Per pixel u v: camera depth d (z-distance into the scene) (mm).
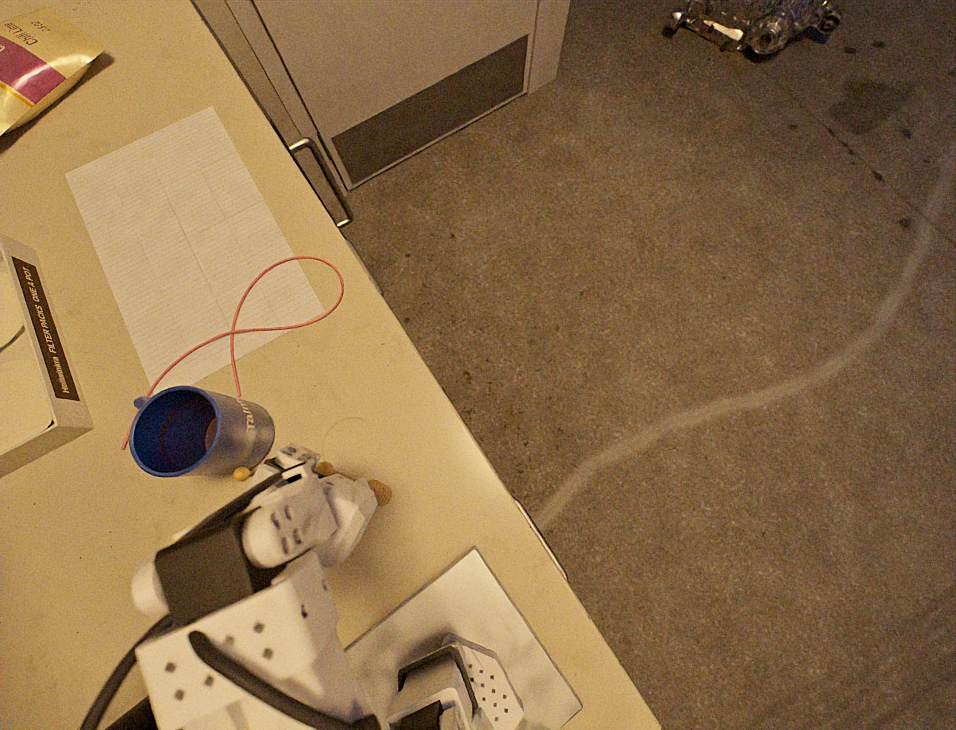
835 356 1372
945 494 1255
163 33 582
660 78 1687
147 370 452
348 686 148
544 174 1577
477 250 1498
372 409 437
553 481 1284
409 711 261
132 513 414
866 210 1513
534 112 1654
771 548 1224
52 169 525
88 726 118
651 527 1245
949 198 1520
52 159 529
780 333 1396
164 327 465
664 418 1329
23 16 545
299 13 983
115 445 432
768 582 1201
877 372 1356
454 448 425
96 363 456
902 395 1335
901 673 1137
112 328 467
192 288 477
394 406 438
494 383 1368
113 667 379
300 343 458
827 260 1463
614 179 1566
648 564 1219
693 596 1195
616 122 1634
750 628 1171
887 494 1258
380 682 360
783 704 1123
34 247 496
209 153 526
